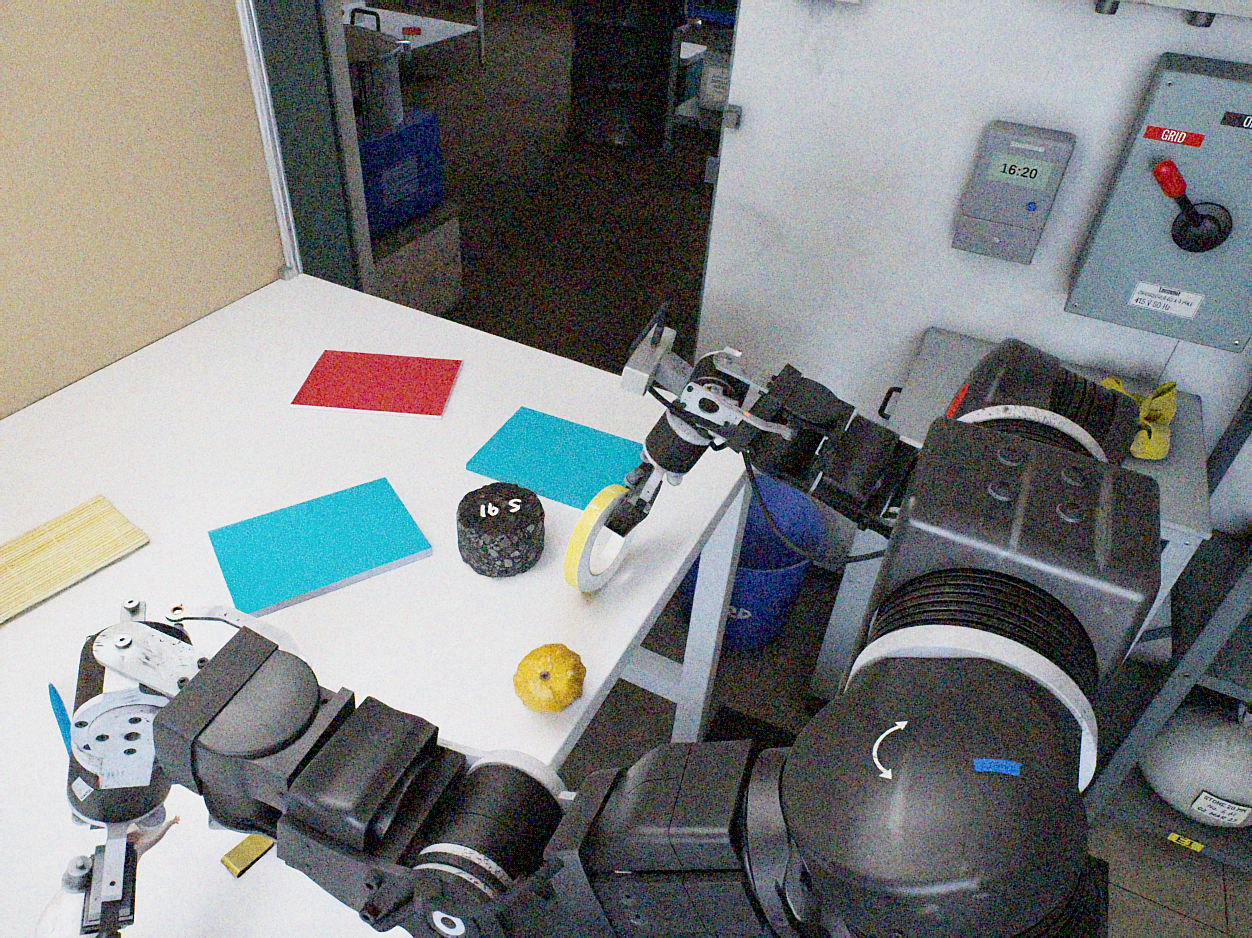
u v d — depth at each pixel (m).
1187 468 1.316
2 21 0.992
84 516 0.988
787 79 1.517
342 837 0.407
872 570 1.505
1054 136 1.341
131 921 0.491
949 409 0.586
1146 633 1.776
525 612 0.925
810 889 0.352
